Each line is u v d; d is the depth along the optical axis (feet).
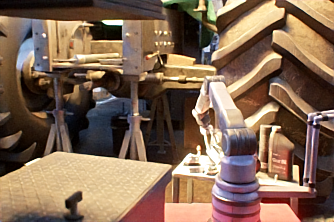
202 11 9.044
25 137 9.798
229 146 3.798
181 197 8.778
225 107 4.275
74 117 11.956
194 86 9.253
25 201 2.165
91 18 2.452
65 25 8.215
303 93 6.218
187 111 12.594
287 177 5.439
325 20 6.036
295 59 6.100
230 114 4.127
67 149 8.229
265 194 3.890
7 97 9.057
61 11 1.868
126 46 7.120
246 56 6.513
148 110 17.460
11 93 9.158
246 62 6.505
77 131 12.146
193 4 9.497
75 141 12.186
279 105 6.331
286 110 6.345
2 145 9.254
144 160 7.631
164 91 9.582
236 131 3.869
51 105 11.831
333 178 10.030
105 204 2.129
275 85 6.138
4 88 8.951
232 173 3.843
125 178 2.532
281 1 6.430
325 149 6.524
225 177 3.903
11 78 9.127
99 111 19.389
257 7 6.689
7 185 2.402
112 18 2.443
